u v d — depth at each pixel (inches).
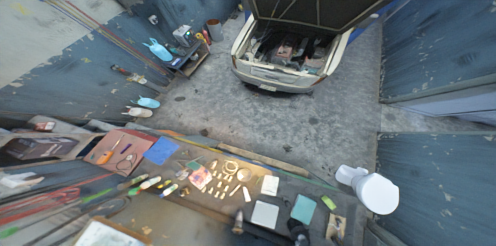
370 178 49.83
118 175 37.76
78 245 17.00
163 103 87.08
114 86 62.04
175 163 39.40
